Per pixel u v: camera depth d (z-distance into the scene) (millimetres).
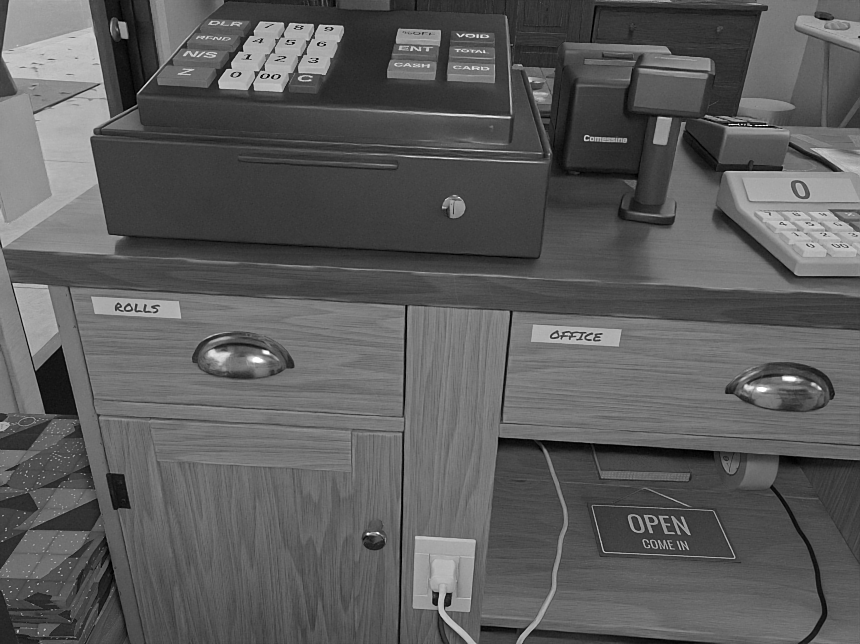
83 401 790
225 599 934
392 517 846
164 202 682
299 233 690
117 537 883
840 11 3728
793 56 4102
